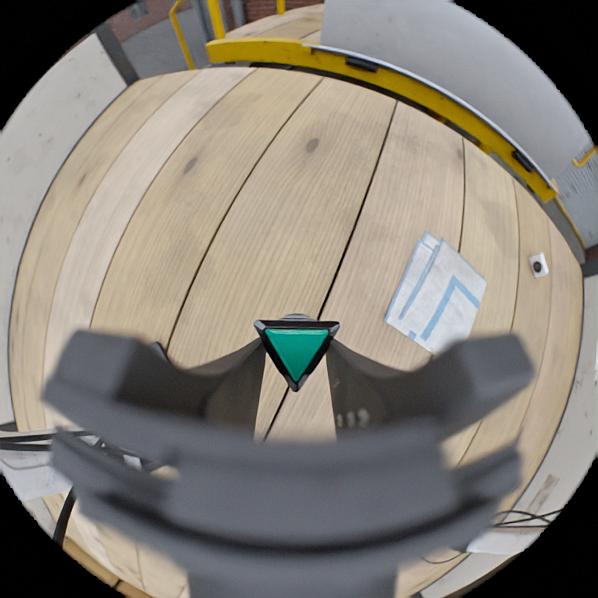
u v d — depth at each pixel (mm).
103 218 350
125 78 367
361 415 63
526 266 333
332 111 369
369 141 359
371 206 344
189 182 352
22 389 305
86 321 328
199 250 338
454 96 387
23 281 342
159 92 397
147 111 386
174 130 370
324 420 311
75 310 330
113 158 369
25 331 326
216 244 338
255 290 331
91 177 366
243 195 347
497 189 353
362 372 71
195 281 333
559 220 1299
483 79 247
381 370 70
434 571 227
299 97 375
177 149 362
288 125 364
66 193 366
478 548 101
